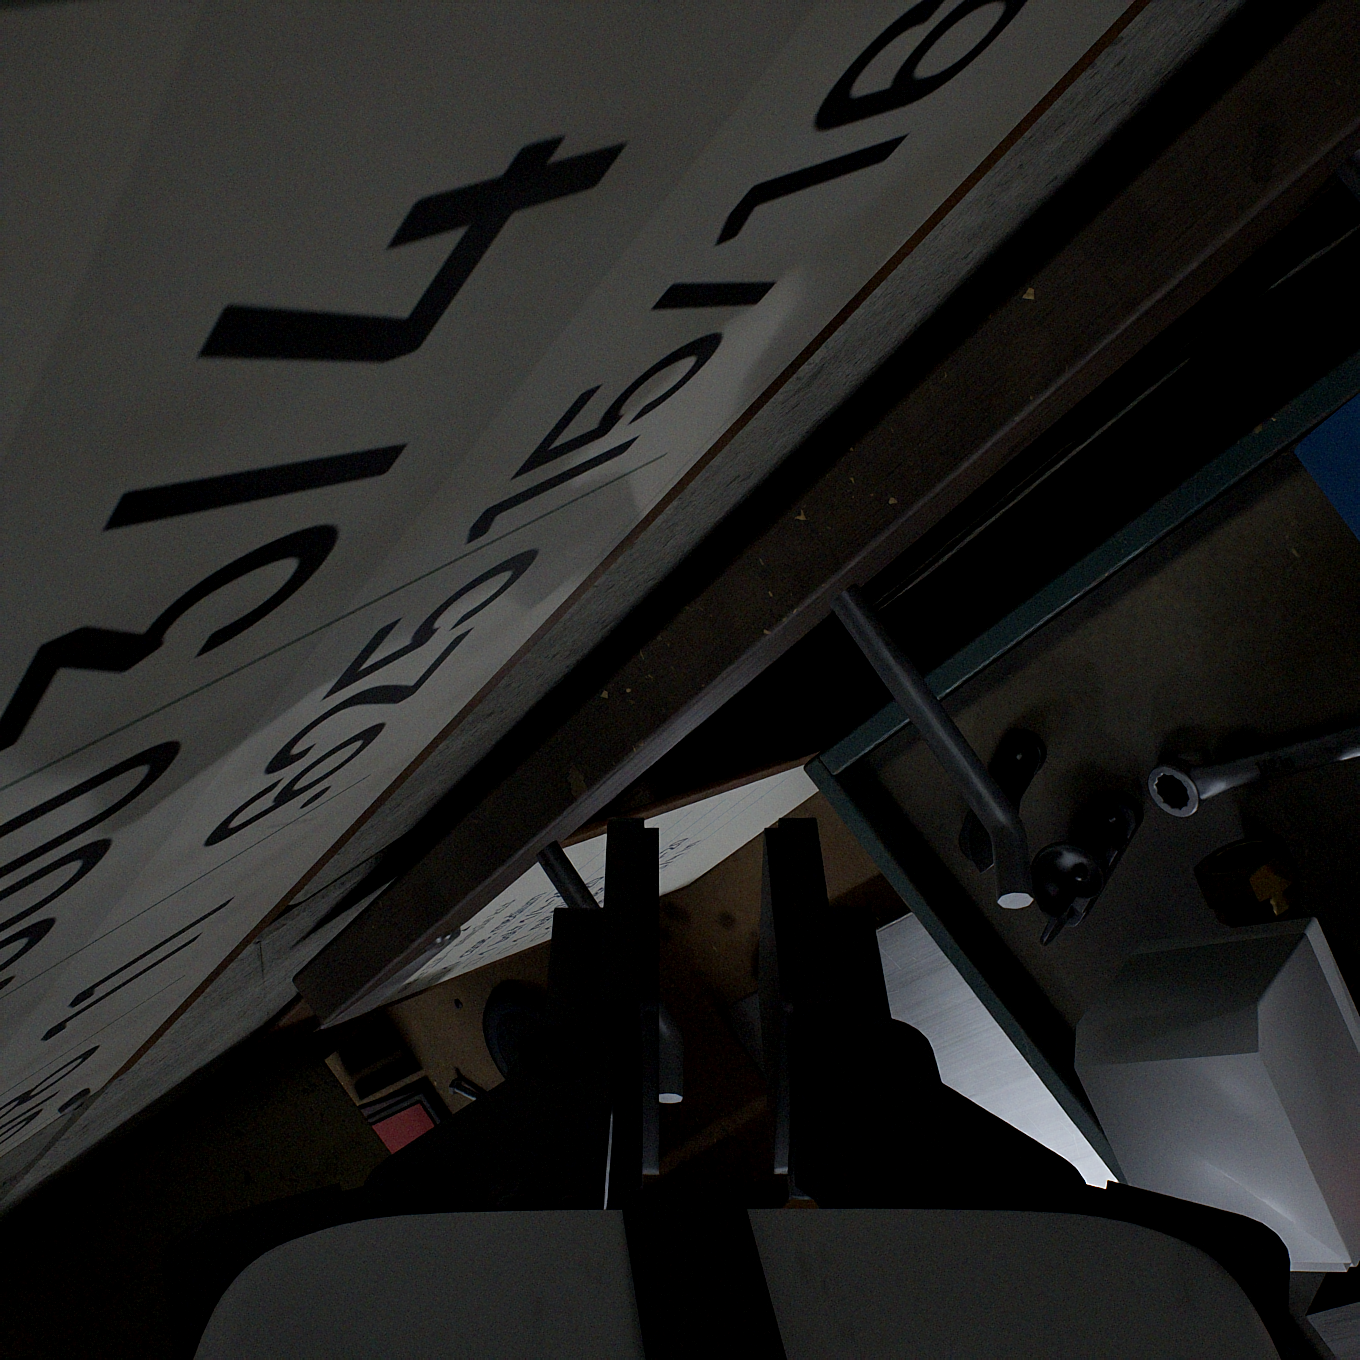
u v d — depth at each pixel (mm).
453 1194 180
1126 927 687
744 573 359
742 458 314
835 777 736
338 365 103
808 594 351
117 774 152
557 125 94
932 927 733
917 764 720
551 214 105
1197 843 651
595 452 169
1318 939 572
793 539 348
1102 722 656
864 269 180
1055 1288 154
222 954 323
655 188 113
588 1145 180
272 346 94
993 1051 882
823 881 217
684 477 217
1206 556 602
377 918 498
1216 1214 182
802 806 935
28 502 90
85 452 89
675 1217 161
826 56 114
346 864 449
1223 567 600
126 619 117
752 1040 995
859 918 223
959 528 1183
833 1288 153
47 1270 758
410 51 76
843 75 119
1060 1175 182
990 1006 731
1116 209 279
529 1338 148
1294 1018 549
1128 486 1141
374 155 82
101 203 70
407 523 144
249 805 208
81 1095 365
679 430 187
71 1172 758
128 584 111
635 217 116
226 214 77
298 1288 154
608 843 224
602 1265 156
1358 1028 577
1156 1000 571
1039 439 898
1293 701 604
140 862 193
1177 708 633
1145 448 1177
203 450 100
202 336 87
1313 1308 656
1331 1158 544
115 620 115
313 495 121
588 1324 149
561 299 120
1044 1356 147
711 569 429
